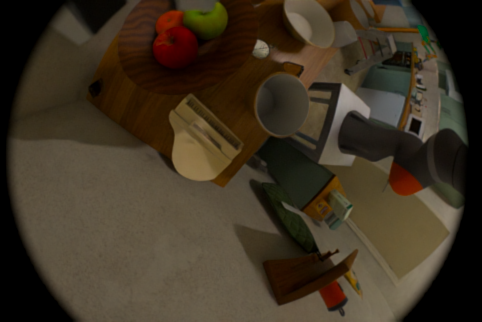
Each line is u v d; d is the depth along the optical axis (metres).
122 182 0.147
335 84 0.418
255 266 0.186
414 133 0.479
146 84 0.157
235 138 0.234
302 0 0.126
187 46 0.139
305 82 0.274
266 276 0.174
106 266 0.051
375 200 0.823
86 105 0.156
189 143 0.203
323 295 0.112
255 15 0.135
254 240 0.255
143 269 0.081
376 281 0.372
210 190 0.313
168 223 0.160
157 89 0.165
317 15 0.153
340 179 1.367
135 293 0.051
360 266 0.569
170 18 0.120
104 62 0.142
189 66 0.201
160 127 0.253
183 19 0.119
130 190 0.150
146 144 0.264
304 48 0.231
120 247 0.081
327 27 0.164
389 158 0.964
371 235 0.771
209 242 0.181
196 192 0.269
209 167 0.230
